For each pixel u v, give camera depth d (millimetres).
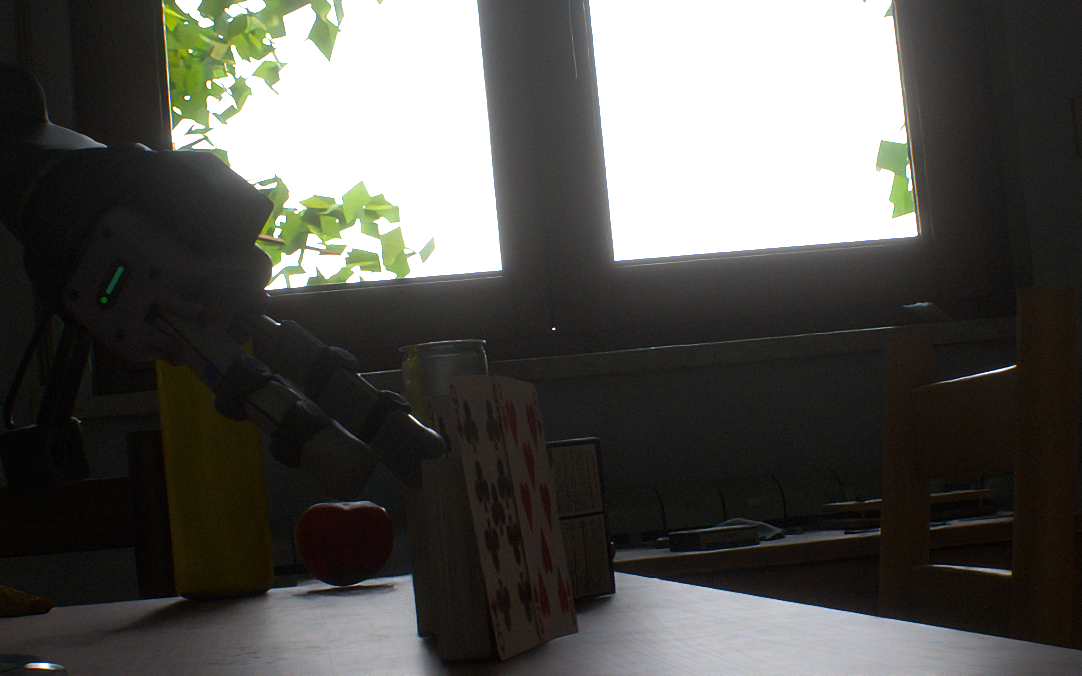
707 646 703
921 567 1511
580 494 1069
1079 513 2628
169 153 816
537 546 794
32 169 832
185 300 802
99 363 3250
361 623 1045
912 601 1533
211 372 791
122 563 3144
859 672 563
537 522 801
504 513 761
